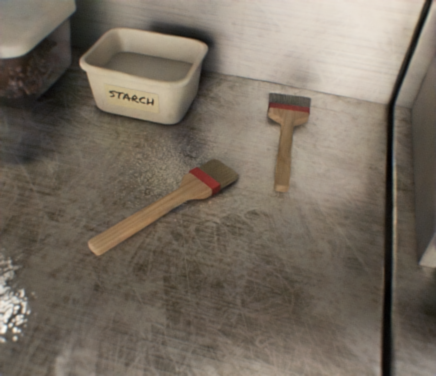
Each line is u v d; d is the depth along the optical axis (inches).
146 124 22.50
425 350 14.88
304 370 14.20
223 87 25.19
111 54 23.94
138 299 15.64
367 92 24.67
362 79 24.27
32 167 19.93
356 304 15.95
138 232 17.70
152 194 19.14
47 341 14.41
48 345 14.32
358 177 20.60
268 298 15.94
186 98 22.18
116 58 23.89
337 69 24.27
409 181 20.59
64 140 21.32
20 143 21.00
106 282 16.04
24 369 13.76
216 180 19.49
